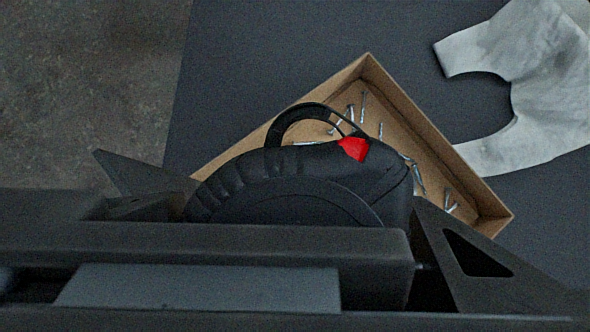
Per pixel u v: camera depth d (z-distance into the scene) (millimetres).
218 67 599
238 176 93
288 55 598
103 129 1533
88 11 1602
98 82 1560
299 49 599
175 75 1553
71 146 1529
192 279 53
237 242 56
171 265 55
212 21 609
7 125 1549
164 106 1537
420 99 582
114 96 1550
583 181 558
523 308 76
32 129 1543
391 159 93
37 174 1518
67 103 1553
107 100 1549
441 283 85
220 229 59
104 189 1502
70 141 1531
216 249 55
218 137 585
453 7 599
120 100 1547
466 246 95
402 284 57
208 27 608
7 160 1530
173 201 105
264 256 54
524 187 560
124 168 261
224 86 595
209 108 591
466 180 517
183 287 52
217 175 96
